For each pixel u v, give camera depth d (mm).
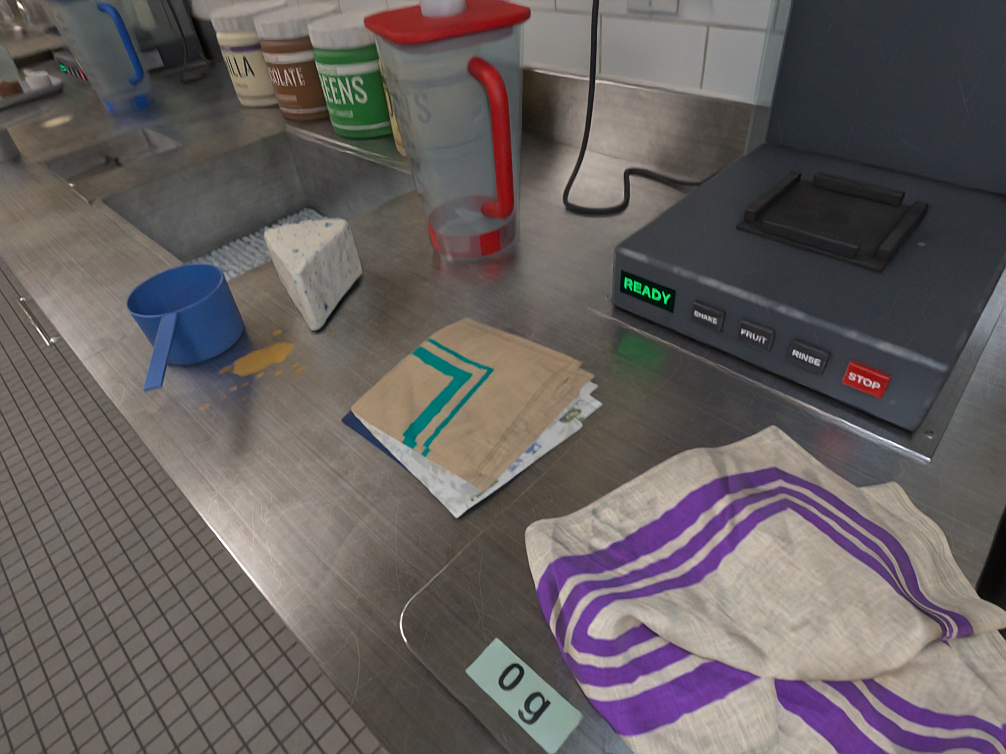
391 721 306
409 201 774
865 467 400
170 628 1304
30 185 958
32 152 1093
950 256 462
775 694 281
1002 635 319
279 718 1144
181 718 1157
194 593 1365
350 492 422
